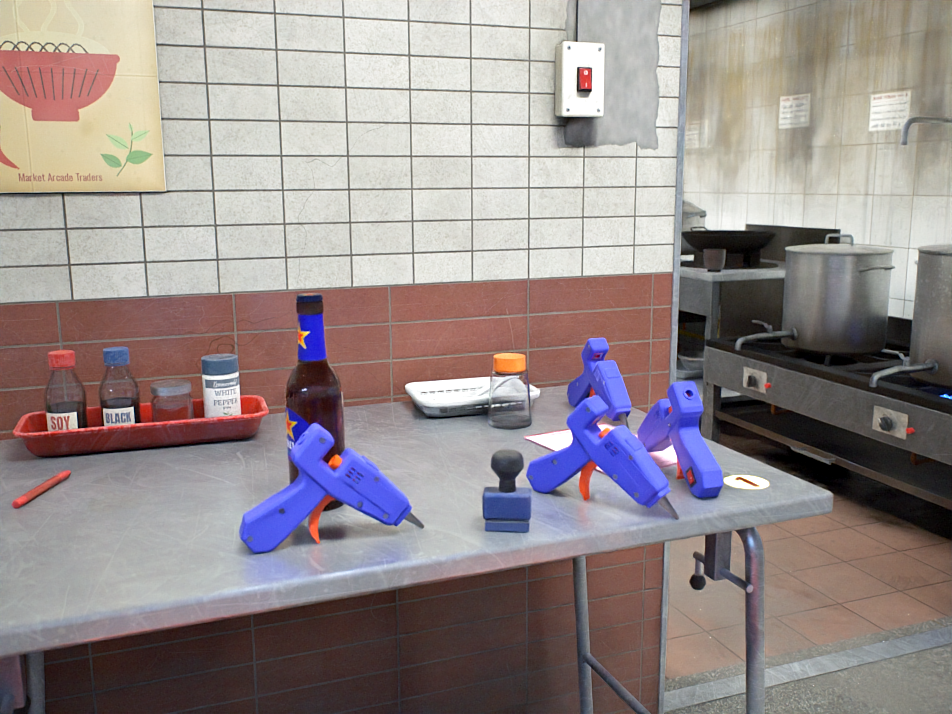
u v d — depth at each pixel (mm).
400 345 1450
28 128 1209
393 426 1283
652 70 1521
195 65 1272
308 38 1319
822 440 3205
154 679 1404
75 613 728
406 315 1445
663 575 1710
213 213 1315
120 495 1004
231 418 1183
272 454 1153
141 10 1232
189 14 1258
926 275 2693
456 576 842
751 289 3620
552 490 1001
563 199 1506
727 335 3618
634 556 1683
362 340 1427
